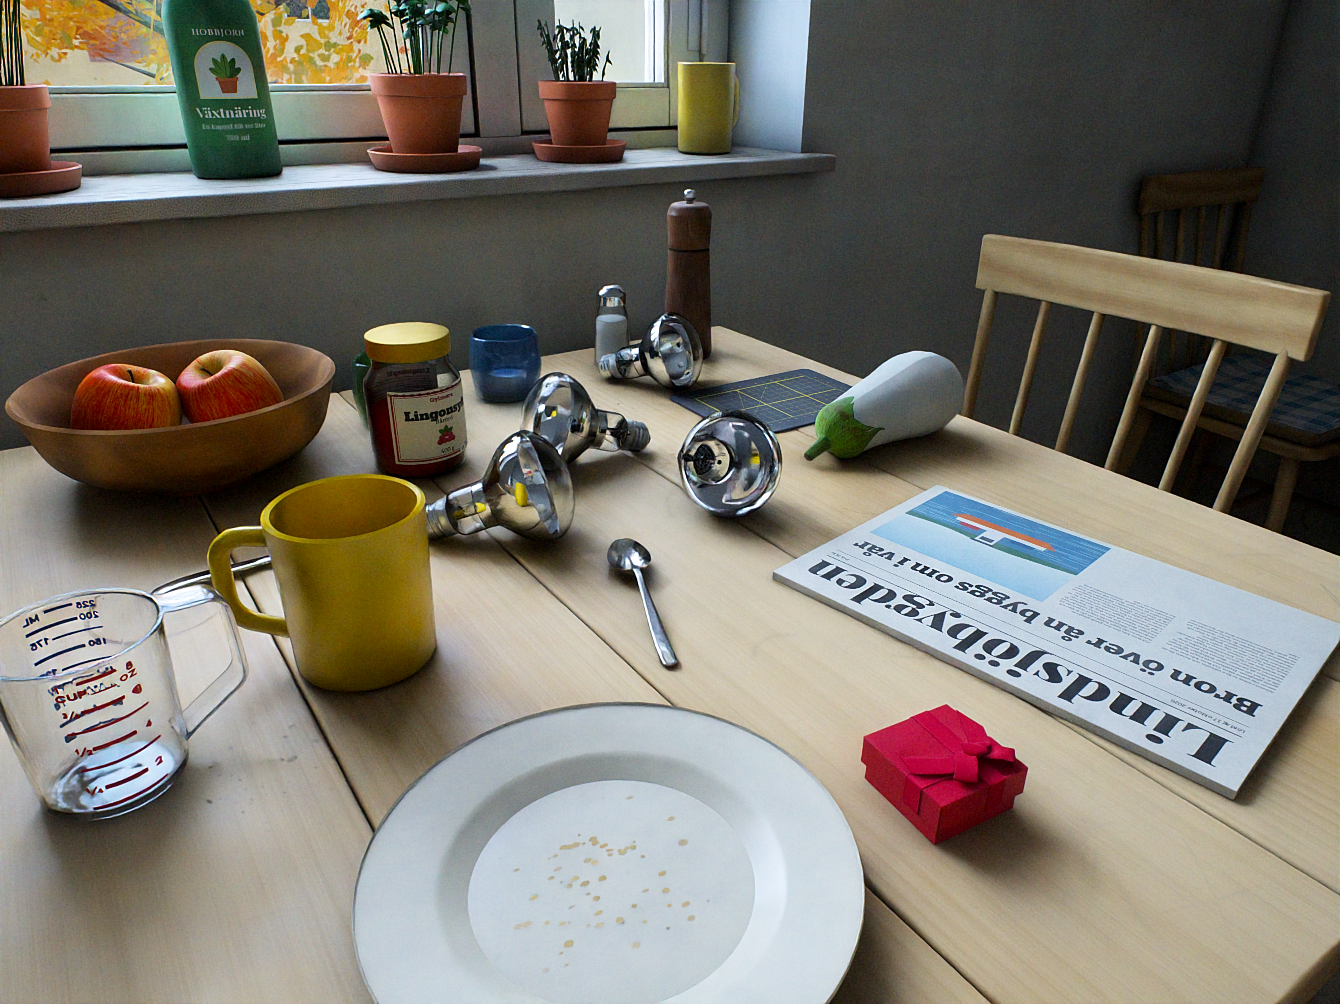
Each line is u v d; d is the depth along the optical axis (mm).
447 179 1029
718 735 445
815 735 472
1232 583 613
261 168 1018
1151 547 657
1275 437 1718
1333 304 1970
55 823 413
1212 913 376
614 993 334
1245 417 1753
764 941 347
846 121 1368
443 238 1095
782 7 1303
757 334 1423
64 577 604
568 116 1175
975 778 402
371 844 380
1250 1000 341
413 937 344
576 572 617
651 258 1266
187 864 393
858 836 411
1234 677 510
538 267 1177
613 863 387
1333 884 390
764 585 604
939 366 807
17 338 896
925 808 403
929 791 402
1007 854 403
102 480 658
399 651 496
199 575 595
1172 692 497
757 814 405
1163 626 555
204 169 995
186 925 366
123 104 1026
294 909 373
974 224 1609
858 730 476
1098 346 1970
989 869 395
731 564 629
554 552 641
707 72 1251
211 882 385
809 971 331
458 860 383
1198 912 376
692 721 453
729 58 1420
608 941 353
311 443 814
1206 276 1007
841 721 482
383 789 434
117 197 877
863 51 1339
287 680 508
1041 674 510
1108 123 1714
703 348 1040
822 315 1485
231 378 742
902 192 1485
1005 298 1733
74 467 654
